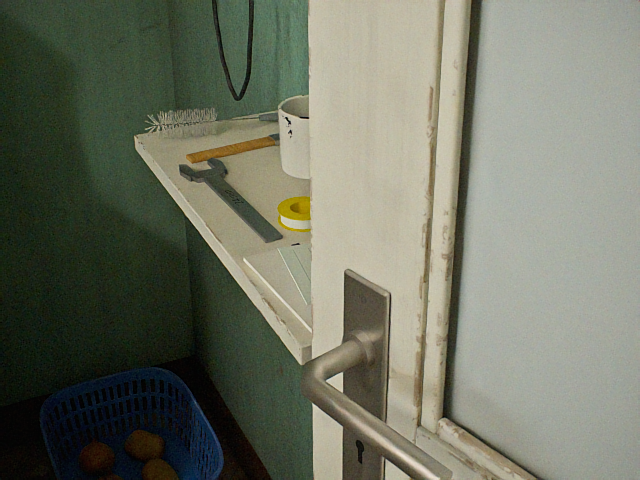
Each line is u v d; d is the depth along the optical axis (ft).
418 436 2.070
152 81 6.108
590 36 1.494
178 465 6.657
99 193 6.287
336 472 2.378
